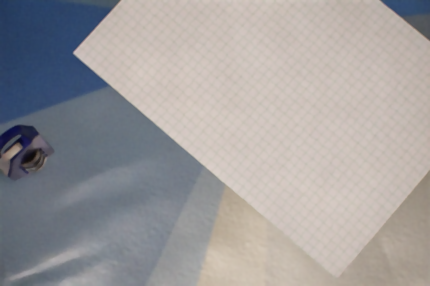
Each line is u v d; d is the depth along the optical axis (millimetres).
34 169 625
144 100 642
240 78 642
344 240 622
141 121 640
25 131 570
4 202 633
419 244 621
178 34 649
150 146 637
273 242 624
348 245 622
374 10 648
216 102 640
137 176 634
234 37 647
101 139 638
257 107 639
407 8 648
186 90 642
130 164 635
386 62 642
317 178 630
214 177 632
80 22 653
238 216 627
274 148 634
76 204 632
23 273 625
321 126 636
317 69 642
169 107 640
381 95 638
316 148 633
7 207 632
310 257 622
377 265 620
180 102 641
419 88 638
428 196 626
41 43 651
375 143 633
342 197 627
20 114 643
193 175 633
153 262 624
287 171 631
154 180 633
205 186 631
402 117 635
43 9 655
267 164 632
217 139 636
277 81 641
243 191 630
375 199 626
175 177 633
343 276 619
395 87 639
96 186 633
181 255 624
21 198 633
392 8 649
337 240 623
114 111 641
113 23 651
